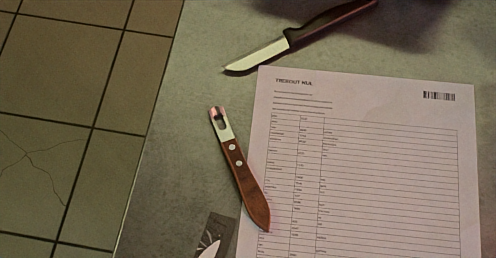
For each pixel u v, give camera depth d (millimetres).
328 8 840
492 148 755
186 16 836
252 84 793
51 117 1792
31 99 1817
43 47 1889
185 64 805
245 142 760
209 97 785
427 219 719
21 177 1717
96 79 1843
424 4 842
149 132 766
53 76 1848
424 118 772
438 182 737
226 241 709
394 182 737
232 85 792
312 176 741
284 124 769
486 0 844
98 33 1909
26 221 1666
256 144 758
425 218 719
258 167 746
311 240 709
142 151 756
